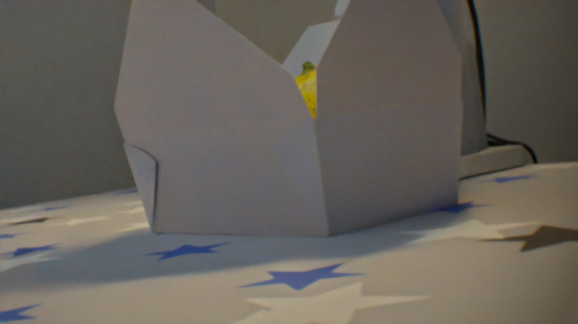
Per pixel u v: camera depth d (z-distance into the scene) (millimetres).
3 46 1411
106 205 933
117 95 585
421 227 456
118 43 1533
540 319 244
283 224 492
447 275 322
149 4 521
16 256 567
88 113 1487
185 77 522
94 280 422
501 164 721
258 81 476
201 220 552
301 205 477
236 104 497
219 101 507
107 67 1516
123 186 1514
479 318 254
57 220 818
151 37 532
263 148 491
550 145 1103
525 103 1127
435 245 393
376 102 484
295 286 340
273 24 1524
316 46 642
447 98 524
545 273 304
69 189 1455
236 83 490
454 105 529
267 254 433
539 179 618
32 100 1431
